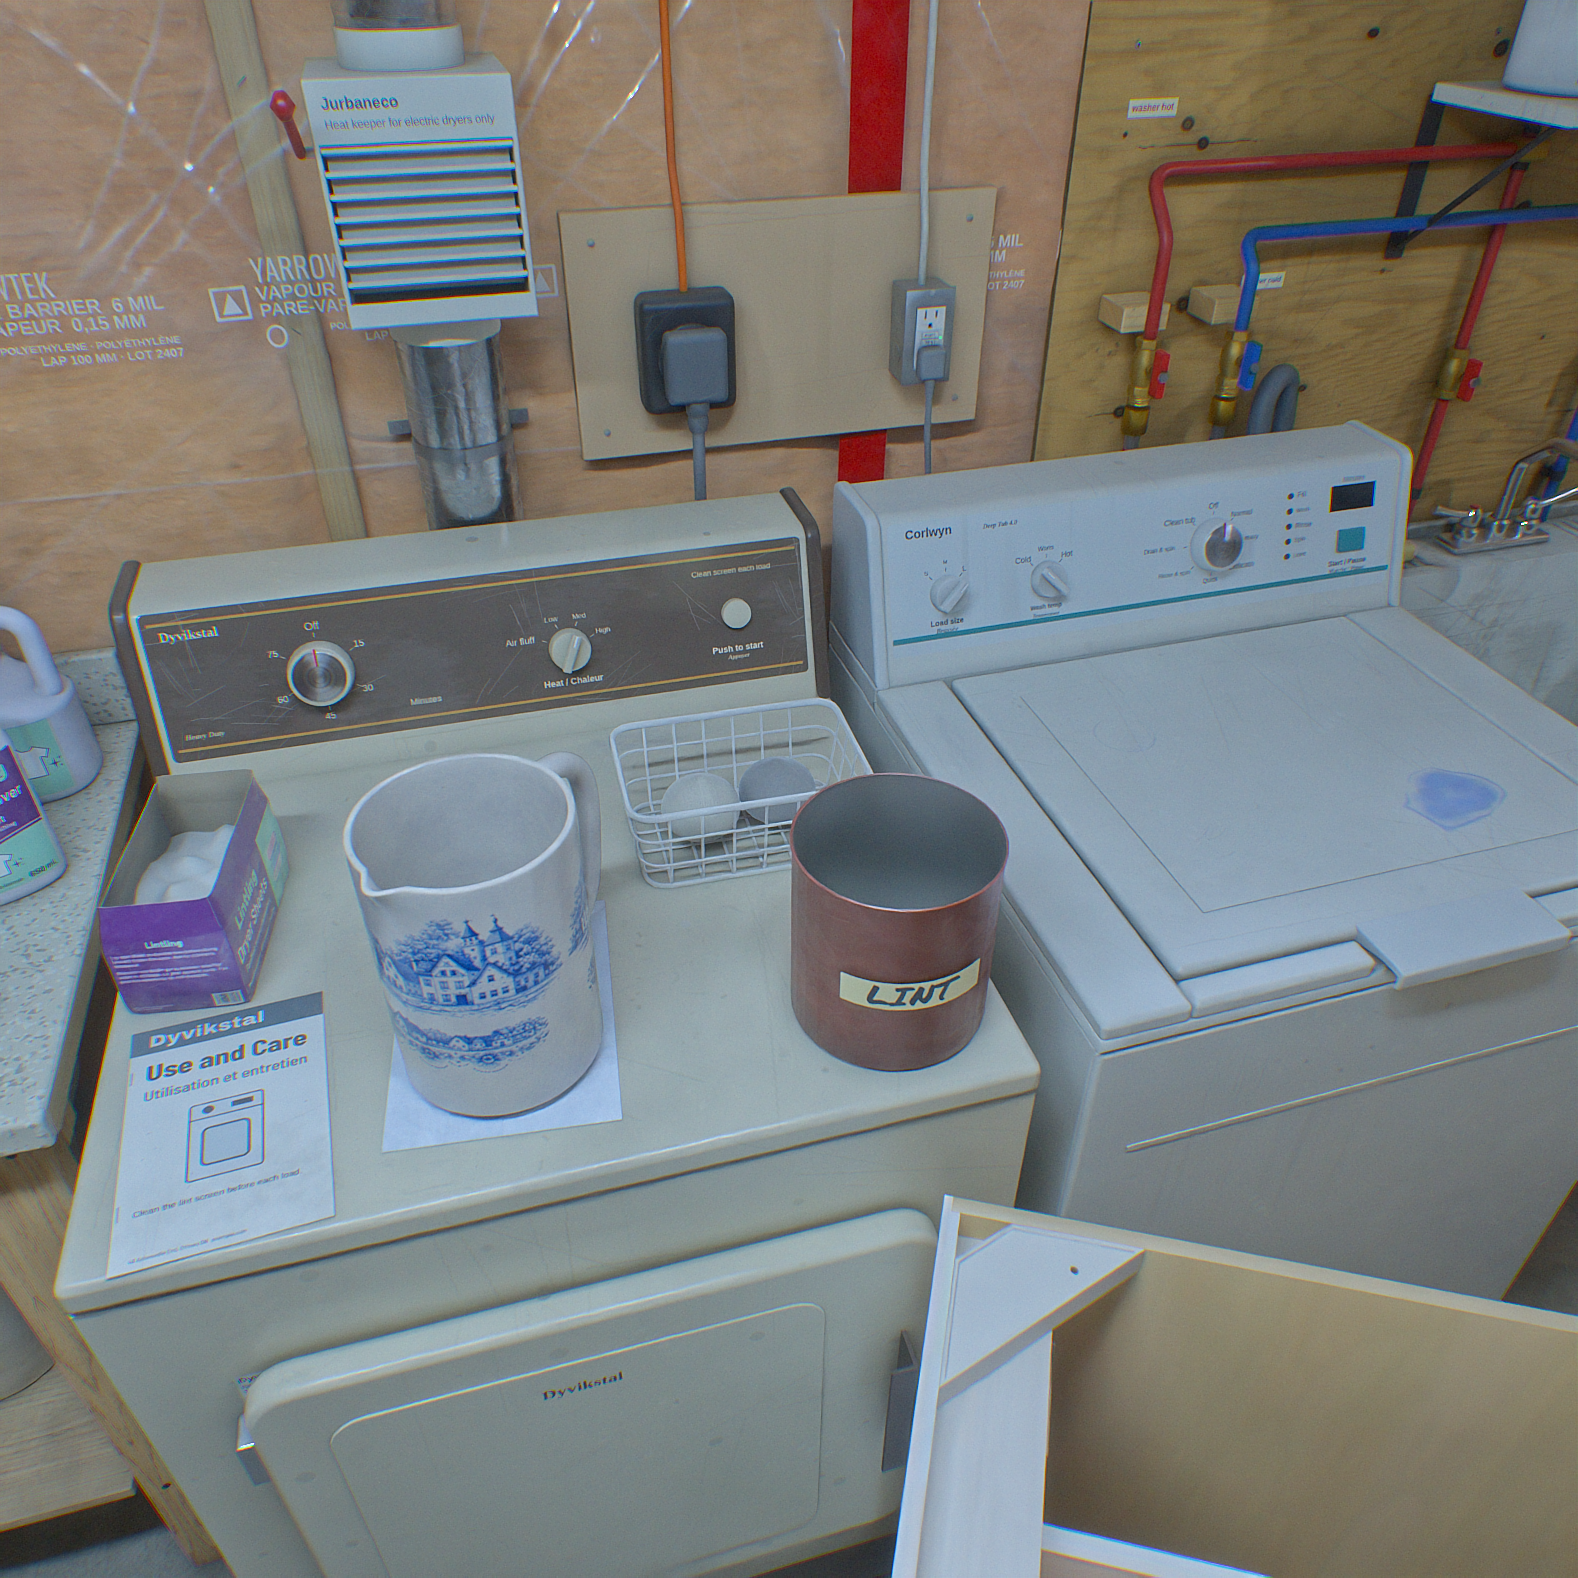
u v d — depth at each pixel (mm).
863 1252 941
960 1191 989
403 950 777
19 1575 1458
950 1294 809
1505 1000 1101
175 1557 1473
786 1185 919
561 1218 869
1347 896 1064
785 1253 933
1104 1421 974
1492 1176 1310
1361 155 1412
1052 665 1377
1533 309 1632
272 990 978
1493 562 1711
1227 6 1299
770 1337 970
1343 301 1545
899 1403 1027
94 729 1393
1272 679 1350
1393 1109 1159
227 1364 862
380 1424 893
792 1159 902
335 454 1321
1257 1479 974
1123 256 1428
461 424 1220
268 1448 876
